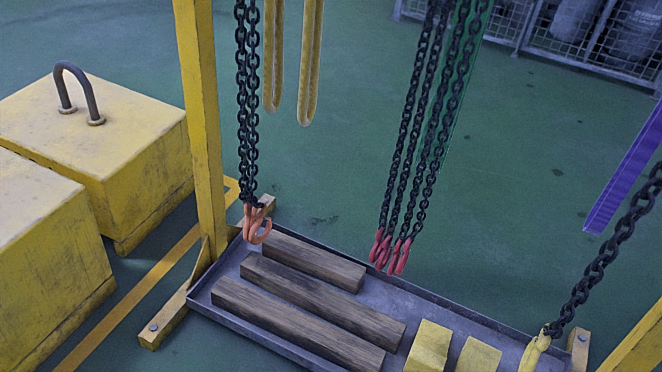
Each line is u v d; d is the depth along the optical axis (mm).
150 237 1873
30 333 1412
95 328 1597
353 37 3112
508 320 1763
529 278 1903
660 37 3008
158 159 1767
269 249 1753
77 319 1574
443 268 1898
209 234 1645
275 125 2419
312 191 2124
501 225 2087
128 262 1786
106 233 1740
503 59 3091
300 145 2330
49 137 1668
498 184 2267
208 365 1547
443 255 1943
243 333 1563
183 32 1189
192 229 1917
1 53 2630
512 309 1797
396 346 1536
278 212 2022
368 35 3148
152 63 2698
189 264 1804
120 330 1601
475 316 1664
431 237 2003
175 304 1622
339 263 1712
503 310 1790
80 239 1454
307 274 1751
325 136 2395
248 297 1584
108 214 1656
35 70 2552
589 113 2750
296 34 3071
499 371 1564
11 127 1686
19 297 1327
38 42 2737
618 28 3033
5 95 2387
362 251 1920
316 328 1530
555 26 3318
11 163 1427
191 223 1939
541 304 1824
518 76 2962
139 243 1849
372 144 2385
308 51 1190
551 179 2326
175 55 2775
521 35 3025
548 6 3459
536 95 2831
